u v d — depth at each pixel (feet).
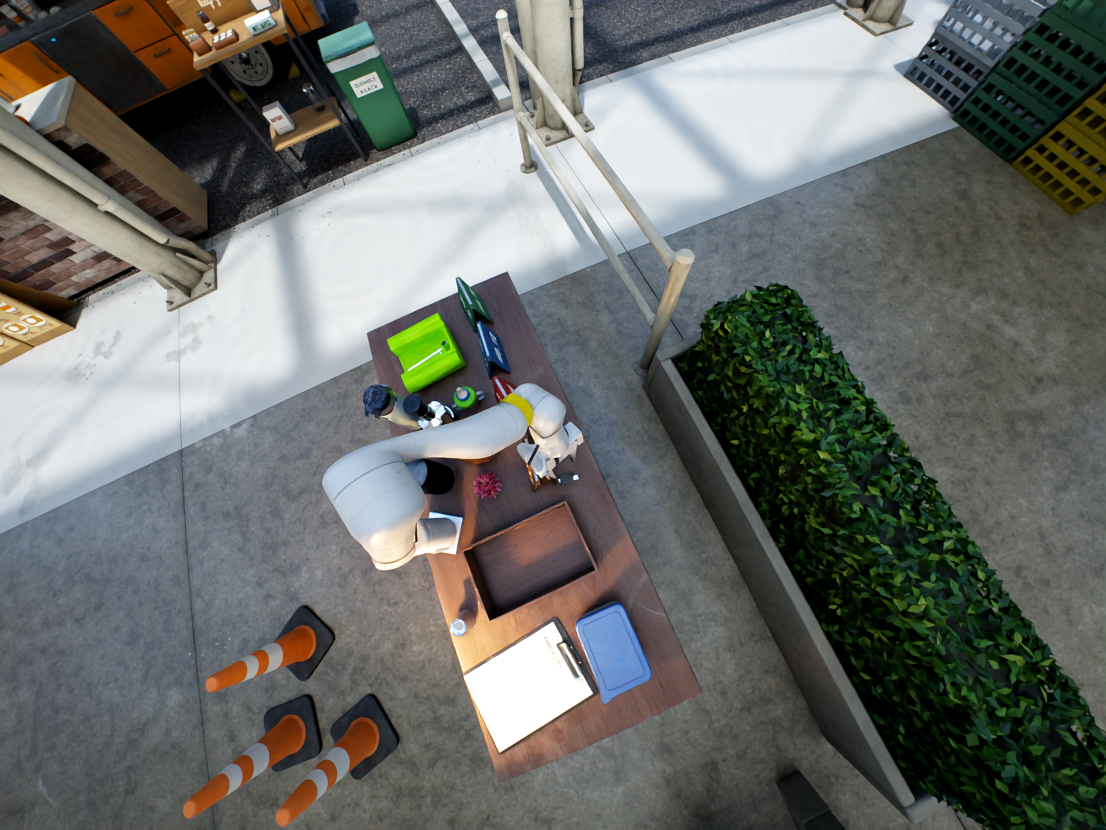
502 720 2.827
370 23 10.854
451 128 8.624
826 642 3.535
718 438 4.432
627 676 2.646
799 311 3.406
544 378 3.752
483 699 2.887
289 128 7.563
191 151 9.561
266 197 8.524
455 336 4.007
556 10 5.924
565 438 2.412
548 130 8.119
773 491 3.710
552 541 3.230
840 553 2.972
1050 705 2.322
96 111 6.310
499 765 2.738
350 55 6.675
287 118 7.404
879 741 3.222
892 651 2.838
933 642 2.402
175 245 7.036
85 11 7.311
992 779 2.315
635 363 6.143
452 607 3.150
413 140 8.624
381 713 4.799
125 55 8.140
